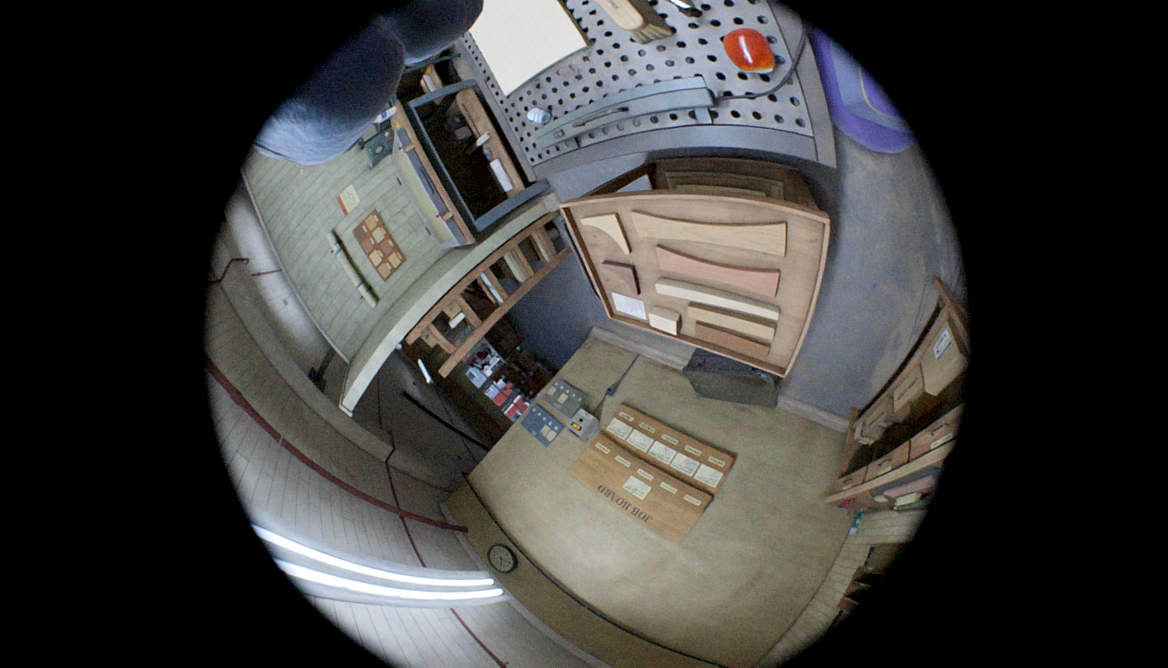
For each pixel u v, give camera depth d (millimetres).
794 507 913
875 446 505
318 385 1072
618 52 178
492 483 2129
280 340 621
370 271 1436
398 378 4463
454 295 1517
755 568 700
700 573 915
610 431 2153
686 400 2084
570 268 2534
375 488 1210
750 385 1406
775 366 630
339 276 1174
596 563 1281
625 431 2095
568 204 712
